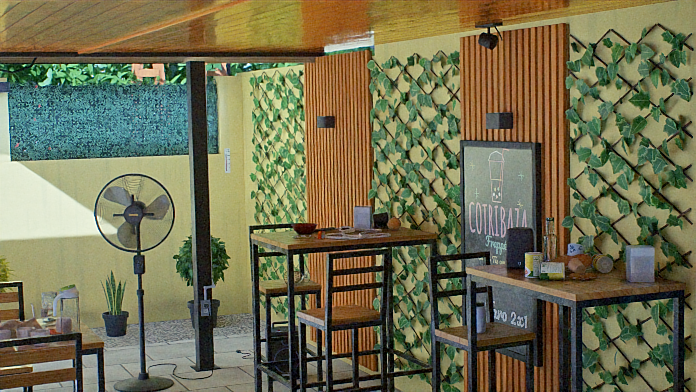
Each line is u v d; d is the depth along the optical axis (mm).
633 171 4844
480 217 6026
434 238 6503
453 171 6404
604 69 5015
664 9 4647
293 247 6149
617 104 4971
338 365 7943
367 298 7546
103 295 9554
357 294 7714
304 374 6087
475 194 6062
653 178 4769
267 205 9392
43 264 9333
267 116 9335
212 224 9904
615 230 4984
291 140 8834
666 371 4716
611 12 4976
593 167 5101
